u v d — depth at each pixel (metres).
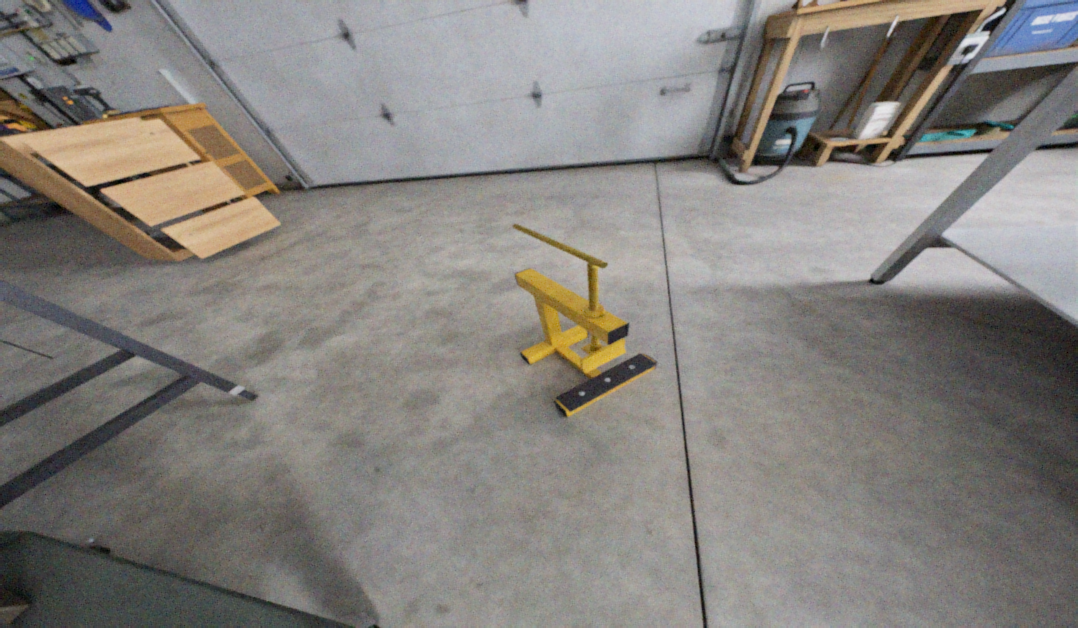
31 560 0.582
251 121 2.742
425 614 0.577
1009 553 0.544
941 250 1.209
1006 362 0.819
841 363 0.878
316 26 2.137
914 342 0.901
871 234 1.353
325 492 0.776
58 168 1.592
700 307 1.128
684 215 1.720
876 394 0.795
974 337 0.889
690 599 0.549
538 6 1.888
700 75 2.040
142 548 0.727
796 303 1.083
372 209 2.494
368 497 0.753
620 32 1.928
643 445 0.768
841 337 0.947
